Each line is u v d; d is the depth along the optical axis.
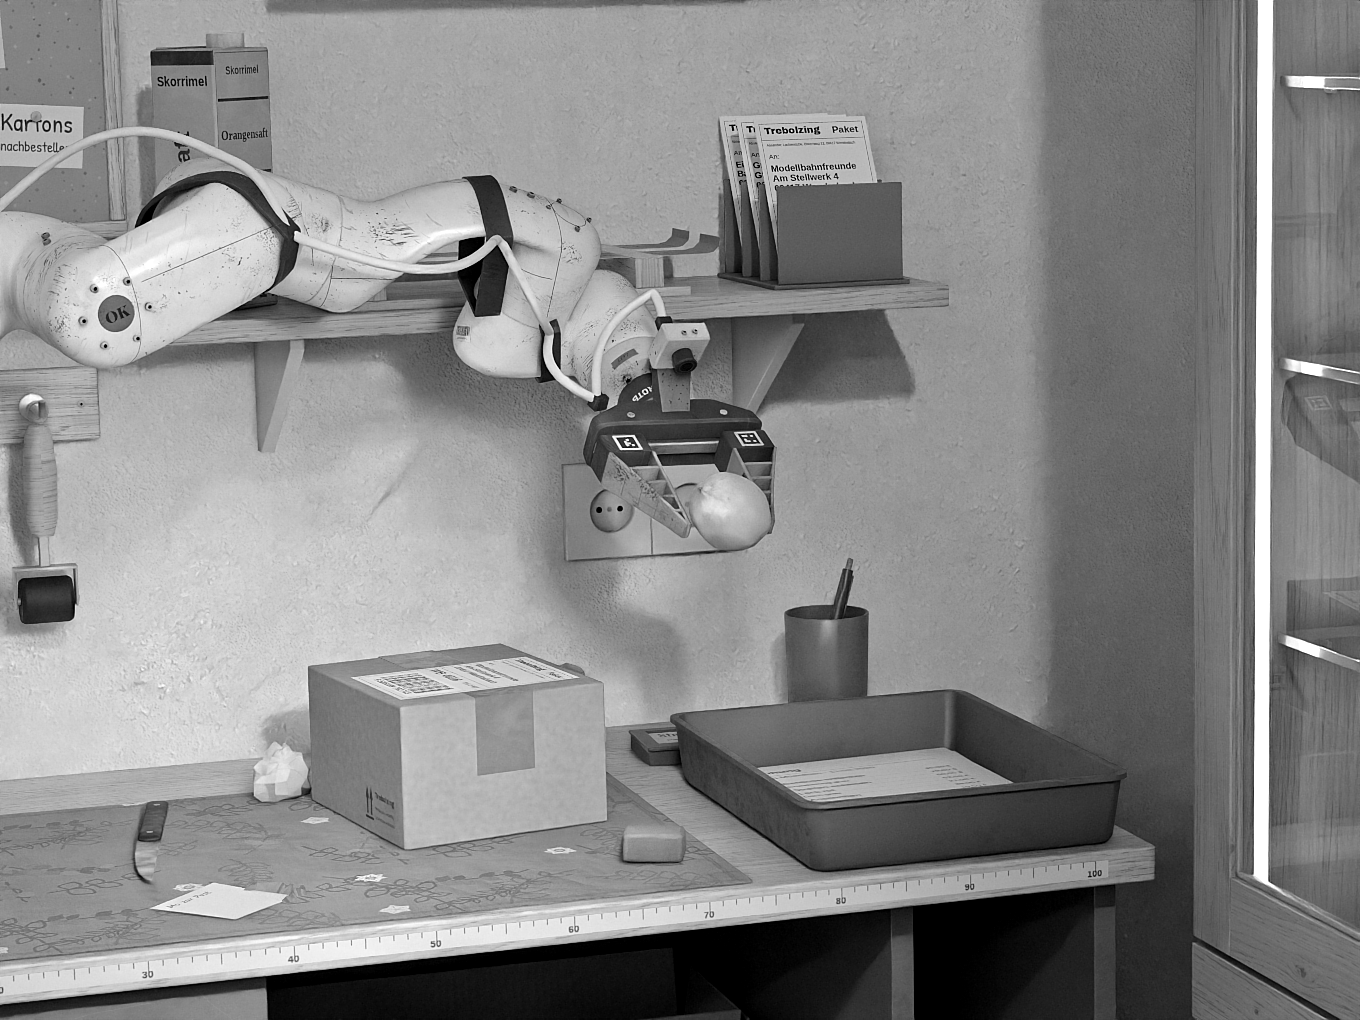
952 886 2.445
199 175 2.360
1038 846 2.480
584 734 2.575
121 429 2.793
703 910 2.389
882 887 2.429
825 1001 2.642
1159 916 3.151
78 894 2.415
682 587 2.962
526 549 2.914
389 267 2.355
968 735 2.765
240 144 2.671
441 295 2.692
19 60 2.715
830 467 2.989
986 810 2.459
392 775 2.526
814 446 2.982
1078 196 3.026
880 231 2.788
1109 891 2.530
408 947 2.325
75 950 2.271
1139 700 3.114
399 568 2.881
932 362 3.005
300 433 2.839
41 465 2.714
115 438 2.792
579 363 2.547
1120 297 3.052
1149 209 3.049
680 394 2.485
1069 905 2.572
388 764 2.531
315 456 2.846
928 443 3.015
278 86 2.793
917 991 2.897
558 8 2.857
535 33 2.854
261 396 2.796
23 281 2.355
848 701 2.767
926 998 2.877
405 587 2.885
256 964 2.294
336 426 2.848
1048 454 3.052
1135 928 3.145
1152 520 3.093
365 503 2.864
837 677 2.890
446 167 2.846
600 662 2.948
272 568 2.847
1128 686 3.108
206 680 2.843
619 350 2.516
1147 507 3.089
